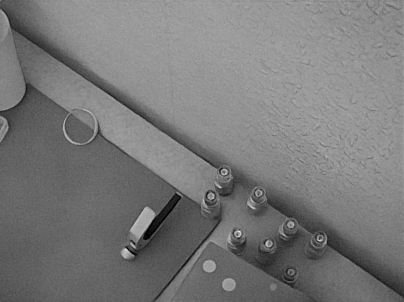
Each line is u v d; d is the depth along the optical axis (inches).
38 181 28.27
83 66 31.57
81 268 26.64
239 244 26.11
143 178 28.34
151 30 24.34
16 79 28.57
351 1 16.24
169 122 30.01
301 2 17.57
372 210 23.93
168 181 28.45
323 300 26.24
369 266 27.90
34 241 27.12
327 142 22.36
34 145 29.00
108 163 28.64
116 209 27.74
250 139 26.02
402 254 25.02
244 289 22.86
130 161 28.68
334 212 26.13
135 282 26.41
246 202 28.04
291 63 20.15
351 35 17.27
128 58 27.55
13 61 27.68
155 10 23.00
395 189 21.76
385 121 19.23
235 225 27.61
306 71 19.96
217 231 27.50
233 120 25.71
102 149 28.92
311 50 18.97
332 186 24.56
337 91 19.69
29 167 28.55
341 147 22.01
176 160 28.87
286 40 19.39
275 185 27.82
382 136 19.92
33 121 29.51
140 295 26.18
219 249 23.48
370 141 20.58
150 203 27.86
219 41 21.88
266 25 19.46
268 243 25.78
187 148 31.02
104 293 26.21
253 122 24.76
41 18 30.34
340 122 20.89
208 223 27.49
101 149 28.92
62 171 28.47
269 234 27.44
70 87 30.44
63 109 29.77
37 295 26.14
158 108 29.59
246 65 21.95
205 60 23.49
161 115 29.99
